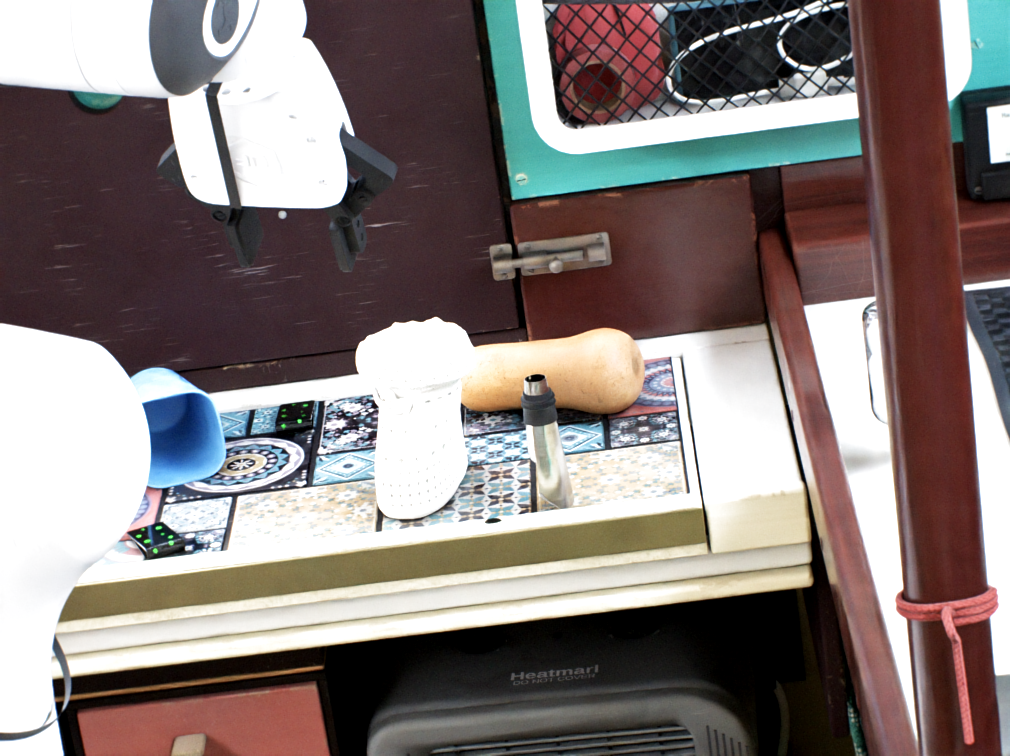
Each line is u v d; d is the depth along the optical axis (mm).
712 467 1918
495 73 2068
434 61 2056
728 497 1839
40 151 2082
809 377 1855
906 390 1149
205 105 1761
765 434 1955
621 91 2037
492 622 1879
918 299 1132
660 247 2108
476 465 1977
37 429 1206
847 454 1823
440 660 2108
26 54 1605
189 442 2068
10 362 1223
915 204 1118
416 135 2076
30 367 1220
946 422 1152
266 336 2135
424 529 1856
